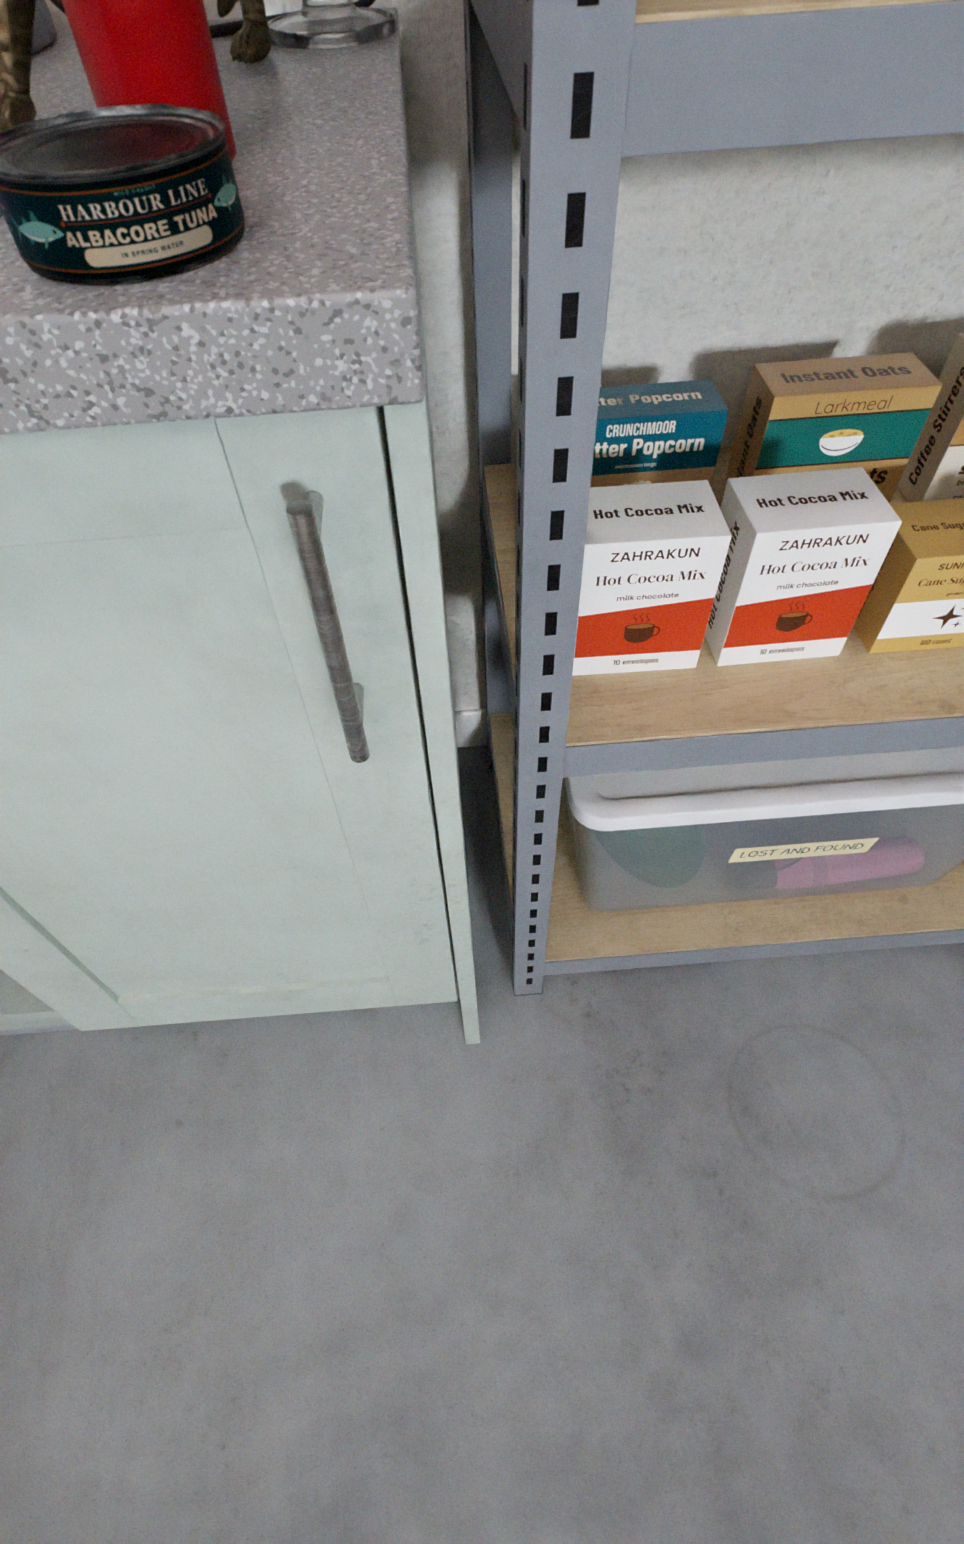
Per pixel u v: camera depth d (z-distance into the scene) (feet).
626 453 2.354
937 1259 2.758
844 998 3.347
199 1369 2.655
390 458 1.152
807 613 2.066
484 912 3.672
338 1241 2.870
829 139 1.042
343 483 1.178
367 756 1.494
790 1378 2.573
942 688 2.114
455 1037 3.315
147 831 1.924
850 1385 2.556
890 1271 2.742
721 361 2.733
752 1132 3.037
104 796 1.799
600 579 1.932
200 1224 2.923
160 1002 2.719
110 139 0.924
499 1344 2.662
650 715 2.099
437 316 2.555
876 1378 2.564
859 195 2.360
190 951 2.471
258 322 0.872
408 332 0.891
